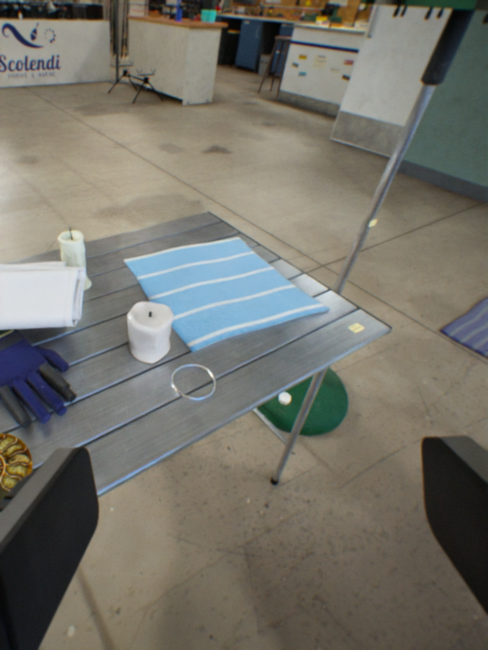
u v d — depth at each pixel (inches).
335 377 56.96
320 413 51.64
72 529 3.28
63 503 3.19
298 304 29.12
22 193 109.12
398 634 35.86
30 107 187.78
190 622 35.93
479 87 110.86
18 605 2.48
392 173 35.81
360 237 40.28
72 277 23.69
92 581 38.11
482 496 2.30
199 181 121.62
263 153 146.39
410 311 74.02
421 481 47.53
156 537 41.43
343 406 53.16
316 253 89.68
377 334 27.14
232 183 121.43
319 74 199.99
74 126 164.80
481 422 54.71
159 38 205.24
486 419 55.15
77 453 3.54
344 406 53.27
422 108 32.24
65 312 22.62
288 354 25.24
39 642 2.65
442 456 2.74
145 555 40.06
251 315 27.89
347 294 77.51
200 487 45.84
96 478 18.30
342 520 43.57
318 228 99.64
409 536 42.54
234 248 35.25
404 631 36.05
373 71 142.18
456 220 106.82
